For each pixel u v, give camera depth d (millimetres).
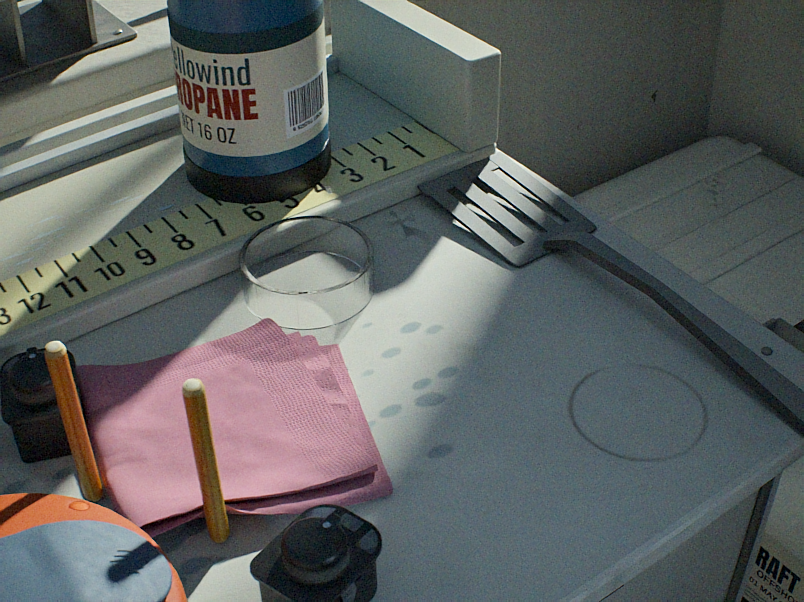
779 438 586
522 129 1412
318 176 748
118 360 641
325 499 548
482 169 777
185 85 698
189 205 733
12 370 565
